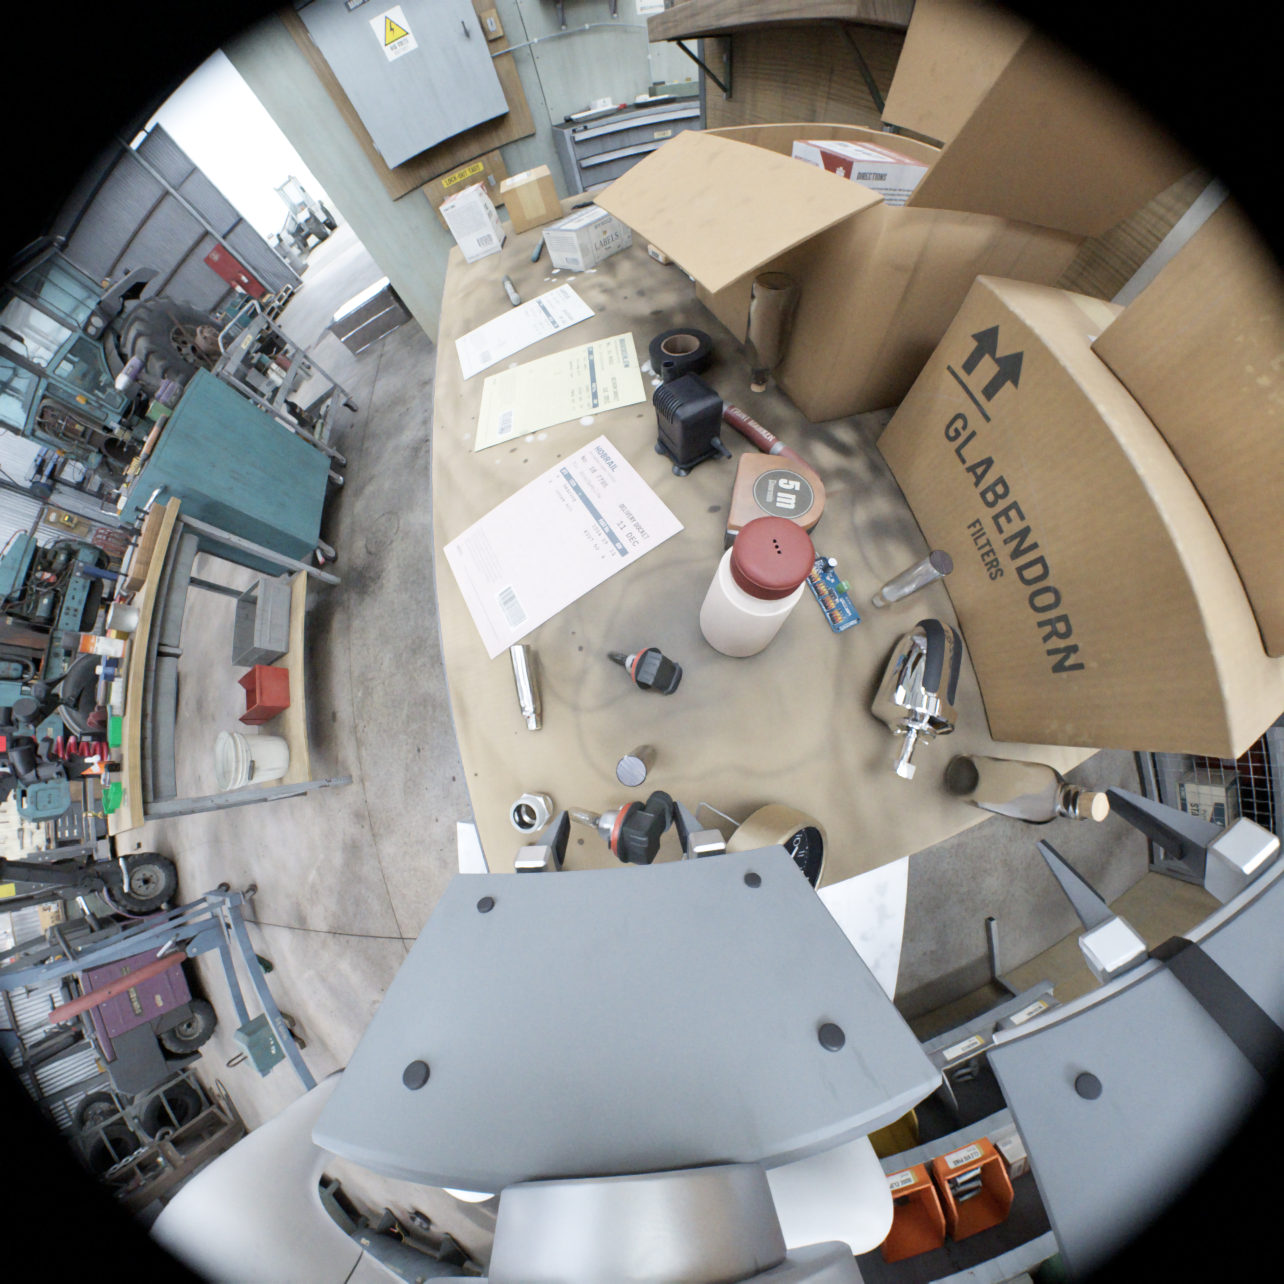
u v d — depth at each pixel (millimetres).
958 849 847
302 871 1243
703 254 127
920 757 196
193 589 1979
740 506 206
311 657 1418
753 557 124
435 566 286
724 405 245
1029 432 108
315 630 1441
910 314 143
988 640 178
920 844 186
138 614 527
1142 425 63
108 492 1594
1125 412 66
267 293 3595
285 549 1237
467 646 264
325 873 1215
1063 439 92
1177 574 60
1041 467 109
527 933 80
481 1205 771
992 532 154
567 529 265
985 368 115
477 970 66
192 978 1366
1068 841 753
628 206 156
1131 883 638
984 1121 281
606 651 243
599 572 253
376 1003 1071
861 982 57
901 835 190
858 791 200
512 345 329
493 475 290
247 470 948
